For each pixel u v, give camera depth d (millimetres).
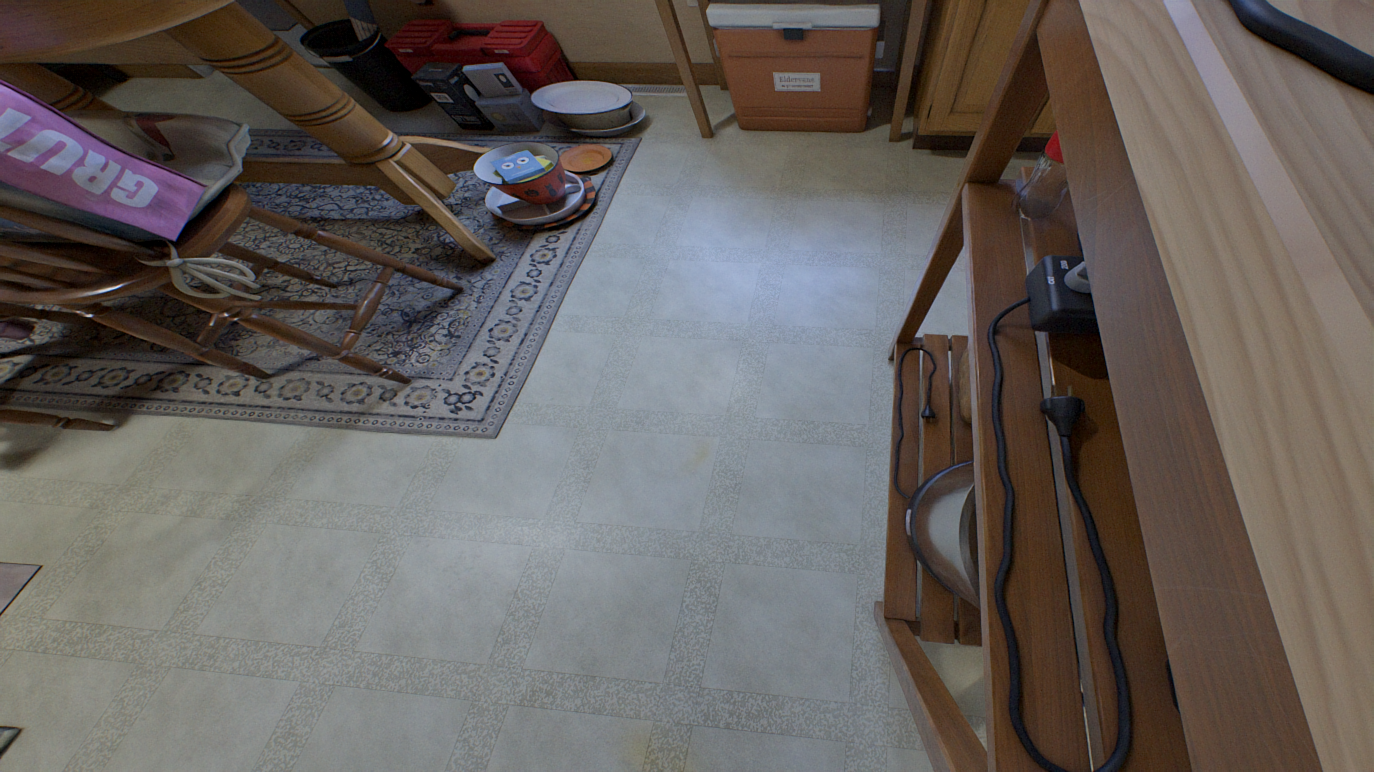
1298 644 85
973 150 437
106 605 859
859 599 822
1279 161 104
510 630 817
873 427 981
